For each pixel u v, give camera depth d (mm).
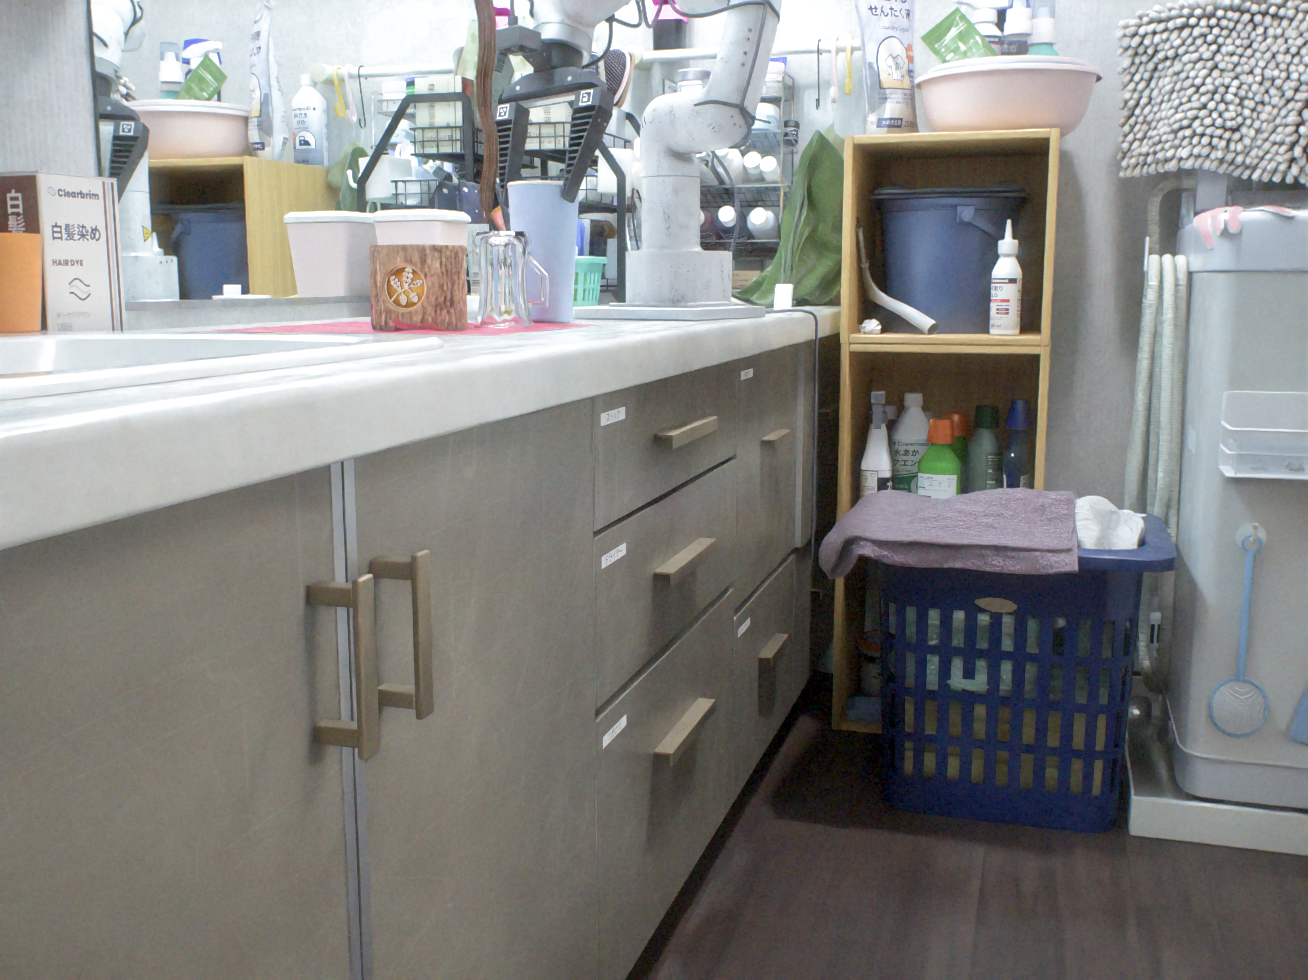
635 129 2524
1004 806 1986
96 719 596
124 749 615
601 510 1263
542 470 1110
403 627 880
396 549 865
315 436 704
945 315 2300
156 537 630
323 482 774
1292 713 1878
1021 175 2469
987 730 1970
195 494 607
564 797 1200
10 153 1239
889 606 2019
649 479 1411
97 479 543
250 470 648
